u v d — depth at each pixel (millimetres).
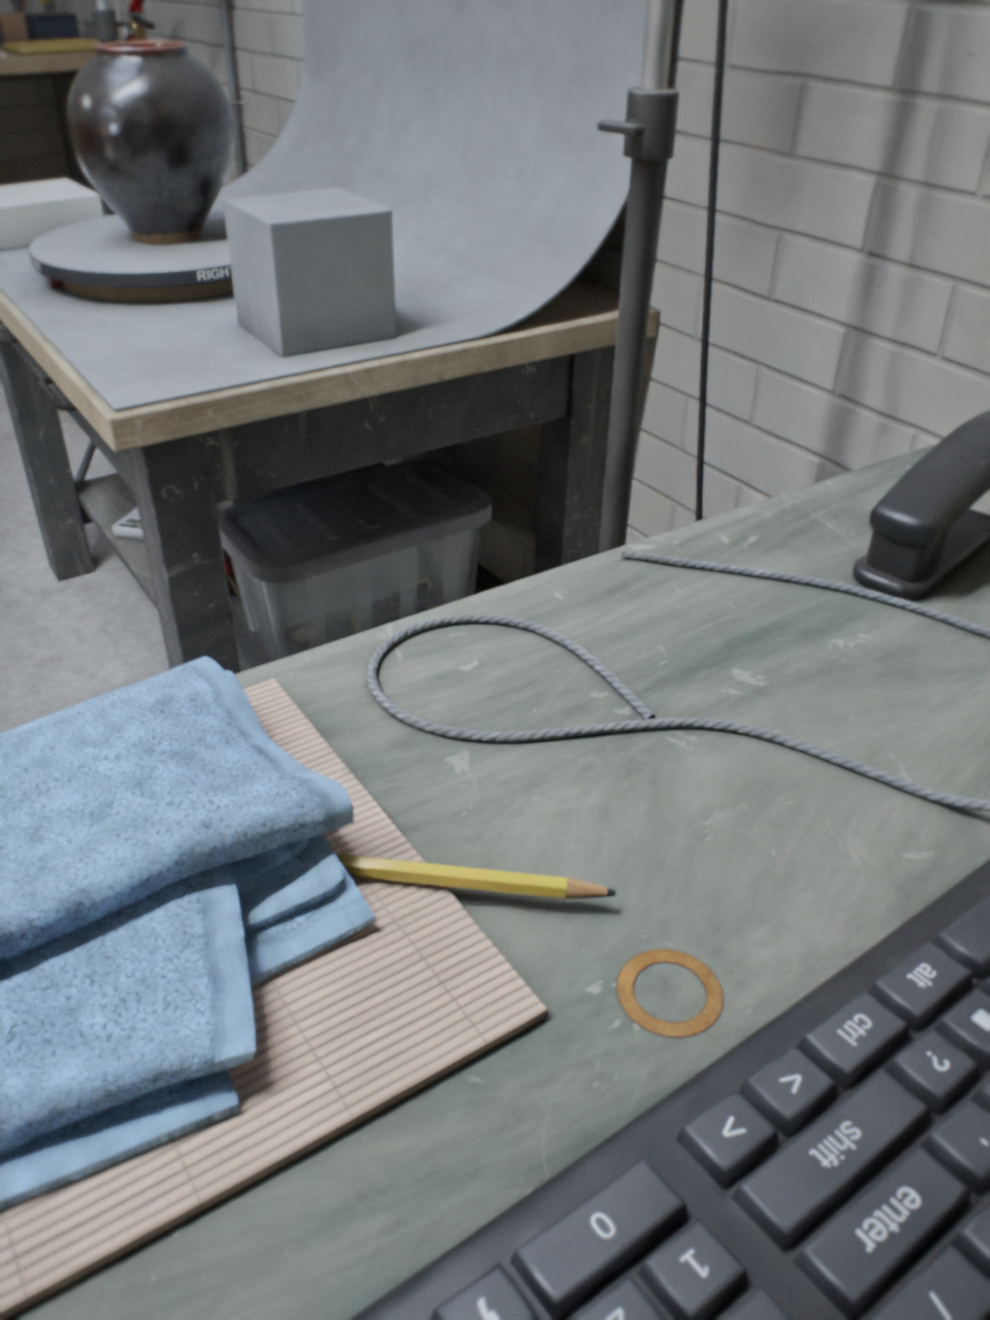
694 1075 275
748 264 1164
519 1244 235
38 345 1175
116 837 302
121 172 1246
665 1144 256
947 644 468
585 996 309
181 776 325
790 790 385
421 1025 295
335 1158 266
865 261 1035
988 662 456
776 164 1088
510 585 508
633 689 436
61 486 1840
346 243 1086
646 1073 288
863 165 1002
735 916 335
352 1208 255
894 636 472
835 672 448
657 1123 261
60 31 2773
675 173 1212
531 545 1744
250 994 302
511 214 1337
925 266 981
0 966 279
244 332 1186
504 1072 287
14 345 1557
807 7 996
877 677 446
